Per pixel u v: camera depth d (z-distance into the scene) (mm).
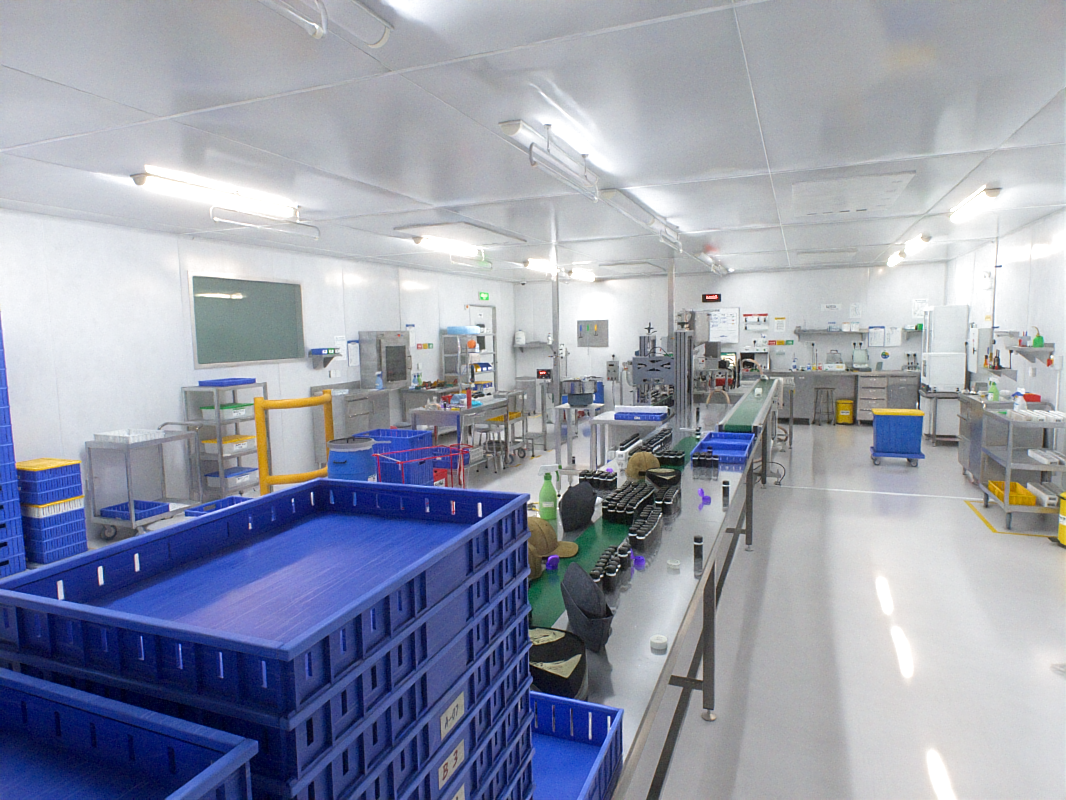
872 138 3319
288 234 6057
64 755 435
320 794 438
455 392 10298
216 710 420
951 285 9779
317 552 697
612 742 1121
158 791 398
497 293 12146
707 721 2666
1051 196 4976
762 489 6436
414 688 540
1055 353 5713
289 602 567
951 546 4686
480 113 2815
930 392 8507
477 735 660
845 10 1960
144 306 5640
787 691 2872
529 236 6502
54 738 442
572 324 12441
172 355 5900
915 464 7290
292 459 7320
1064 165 3985
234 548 715
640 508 2742
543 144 3194
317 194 4364
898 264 10315
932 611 3638
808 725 2625
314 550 703
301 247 6959
